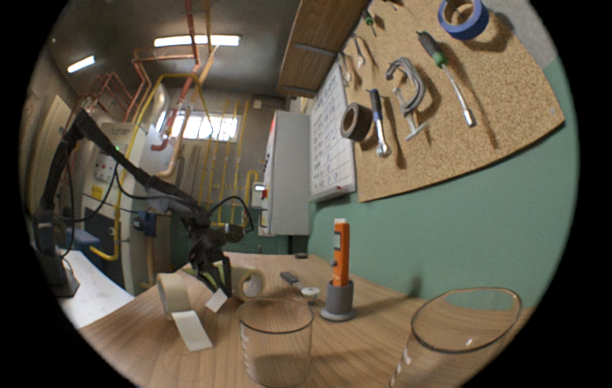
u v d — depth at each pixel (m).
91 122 0.163
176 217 1.337
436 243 0.231
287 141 1.094
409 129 0.332
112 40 0.939
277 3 1.198
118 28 0.839
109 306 0.097
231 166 2.102
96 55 0.959
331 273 0.486
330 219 0.704
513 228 0.089
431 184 0.270
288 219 0.937
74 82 1.037
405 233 0.316
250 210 1.986
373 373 0.062
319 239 0.785
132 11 0.752
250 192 2.060
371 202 0.460
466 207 0.188
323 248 0.725
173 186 0.314
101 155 0.845
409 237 0.302
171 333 0.097
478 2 0.068
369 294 0.293
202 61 1.825
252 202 1.841
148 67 1.669
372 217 0.444
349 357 0.102
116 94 1.854
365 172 0.490
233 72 2.089
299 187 1.015
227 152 2.033
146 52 1.413
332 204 0.707
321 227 0.784
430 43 0.203
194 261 0.275
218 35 1.470
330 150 0.762
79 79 1.084
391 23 0.358
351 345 0.127
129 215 0.847
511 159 0.112
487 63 0.127
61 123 0.788
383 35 0.404
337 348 0.125
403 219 0.332
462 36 0.137
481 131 0.163
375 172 0.444
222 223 1.753
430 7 0.207
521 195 0.087
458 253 0.177
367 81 0.505
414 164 0.313
